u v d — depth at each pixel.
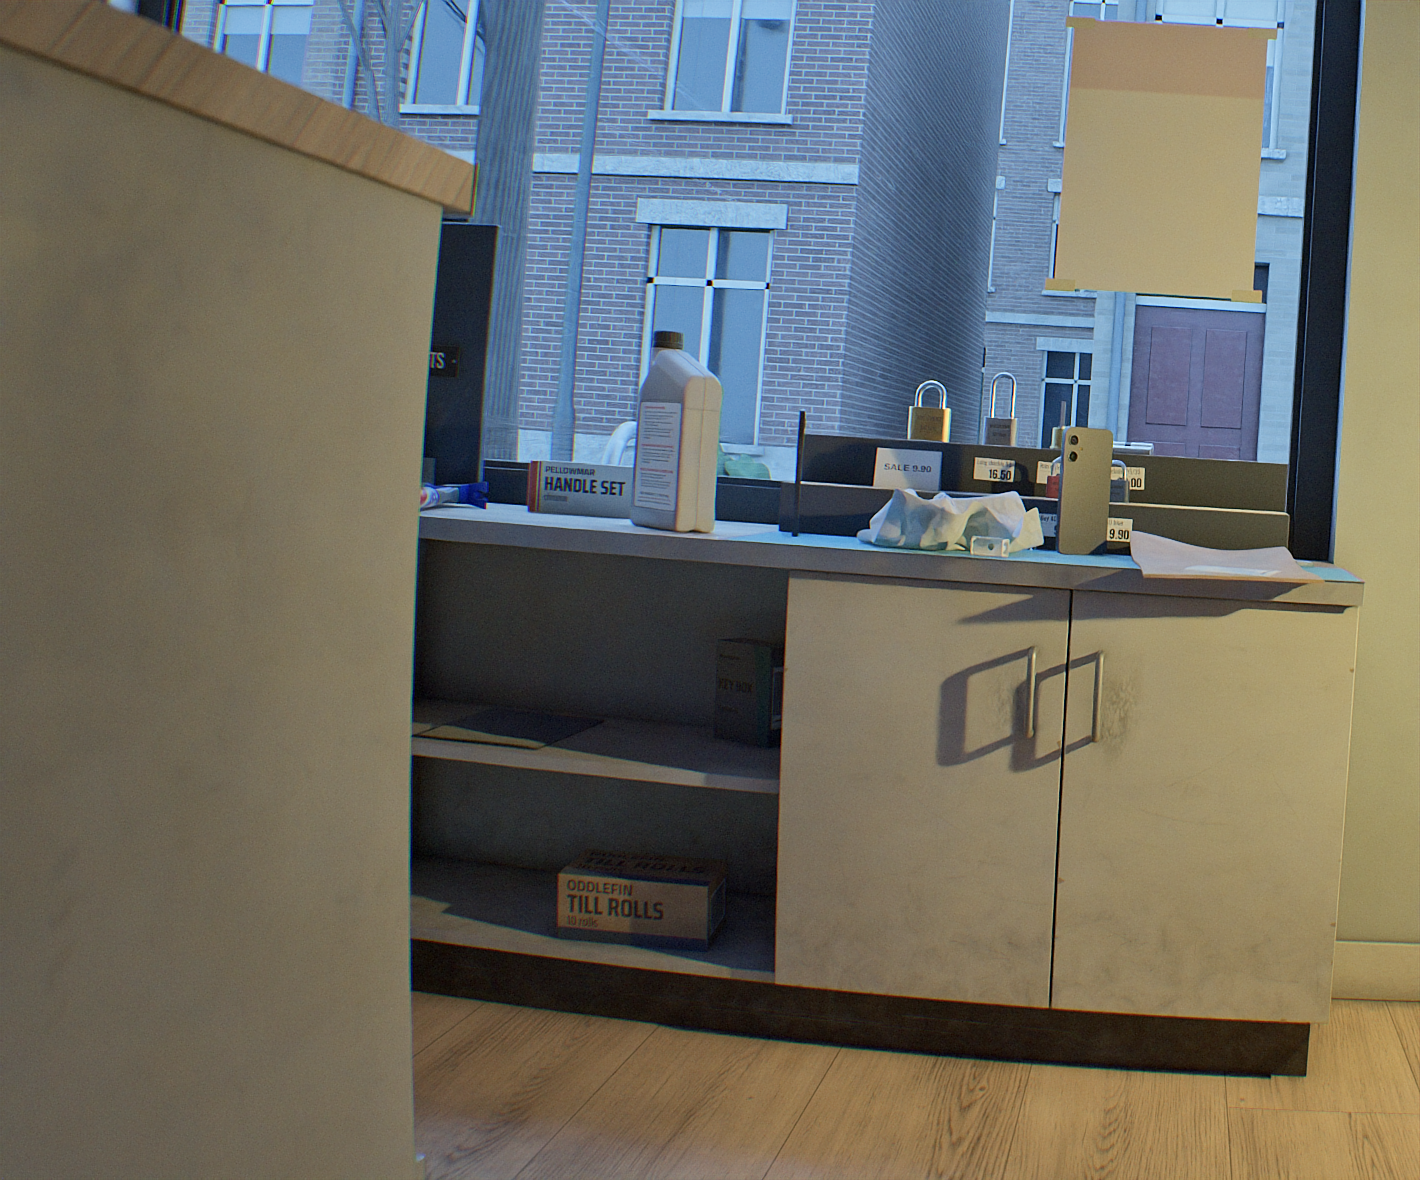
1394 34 2.392
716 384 2.078
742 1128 1.701
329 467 0.765
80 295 0.556
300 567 0.740
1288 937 1.971
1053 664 1.972
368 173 0.778
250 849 0.695
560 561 2.335
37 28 0.510
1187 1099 1.913
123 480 0.591
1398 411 2.380
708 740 2.212
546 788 2.327
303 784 0.746
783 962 1.956
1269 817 1.974
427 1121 1.599
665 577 2.338
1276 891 1.972
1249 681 1.977
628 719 2.314
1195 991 1.966
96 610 0.575
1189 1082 1.972
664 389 2.082
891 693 1.967
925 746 1.966
